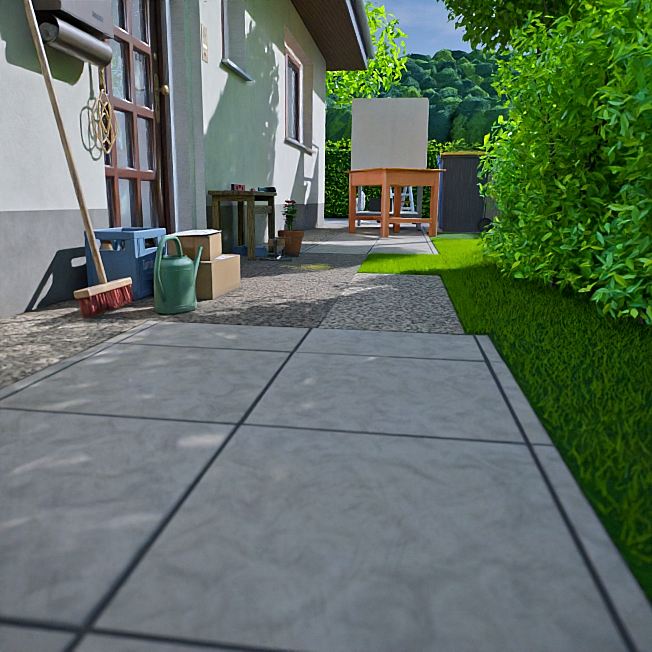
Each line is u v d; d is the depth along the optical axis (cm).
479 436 98.5
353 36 729.4
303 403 113.4
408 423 103.8
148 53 329.7
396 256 407.6
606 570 62.7
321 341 162.9
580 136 237.3
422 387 123.8
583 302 226.8
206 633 53.1
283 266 343.9
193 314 198.1
